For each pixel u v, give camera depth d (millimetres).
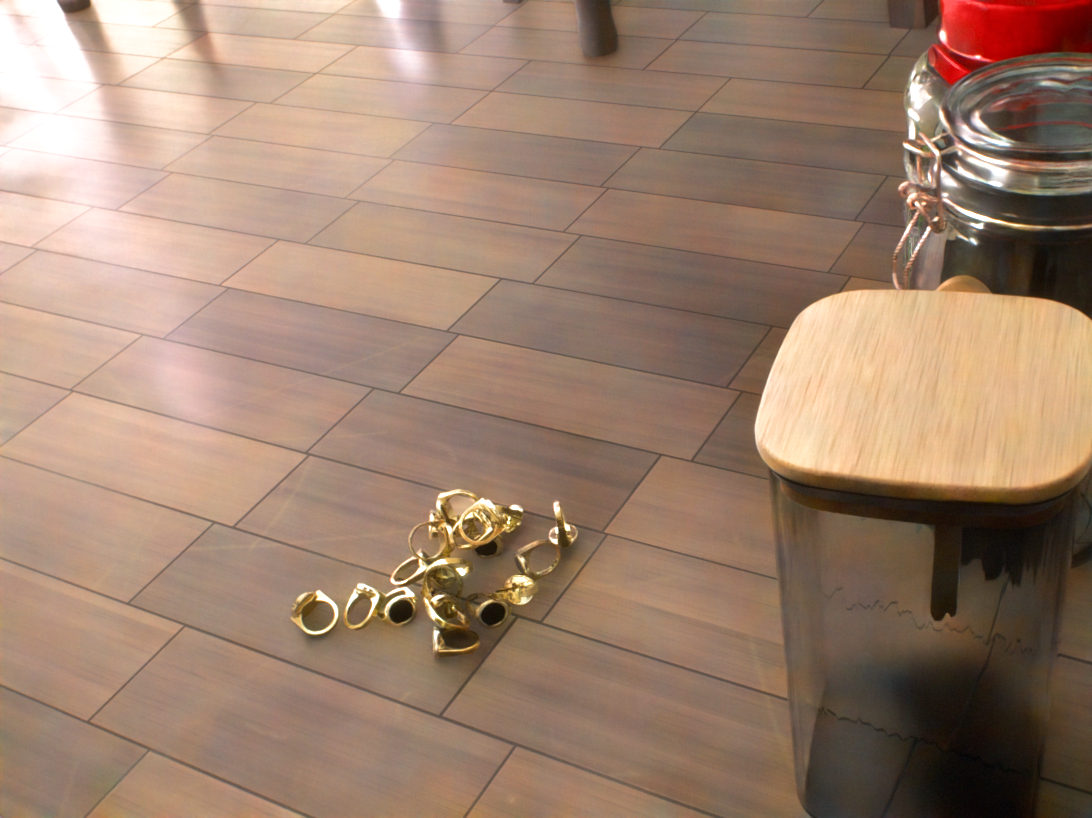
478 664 612
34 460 790
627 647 608
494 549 662
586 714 580
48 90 1287
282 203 1021
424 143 1075
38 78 1318
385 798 558
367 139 1096
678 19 1217
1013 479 369
